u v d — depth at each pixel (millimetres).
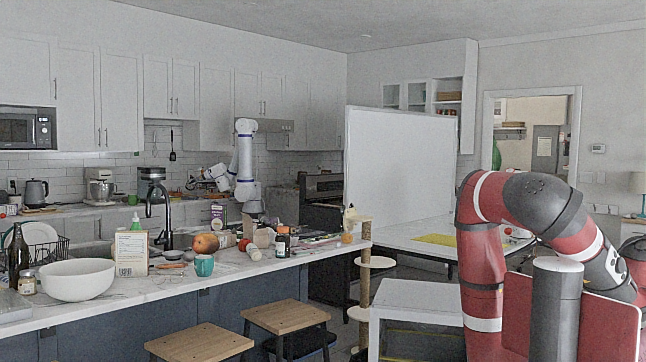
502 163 8403
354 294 4445
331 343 3037
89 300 1821
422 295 2157
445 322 1918
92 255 2758
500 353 1021
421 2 4204
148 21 4591
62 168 4409
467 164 5953
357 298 4483
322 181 4882
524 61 5435
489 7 4321
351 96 6706
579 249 883
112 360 2331
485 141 5772
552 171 7734
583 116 5060
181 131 5276
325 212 4537
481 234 1001
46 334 2087
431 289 2247
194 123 5127
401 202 4646
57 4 4002
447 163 5268
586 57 5013
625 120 4808
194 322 2660
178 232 3152
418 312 1942
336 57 6593
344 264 4042
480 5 4263
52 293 1739
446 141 5217
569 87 5121
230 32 5287
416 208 4857
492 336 1026
